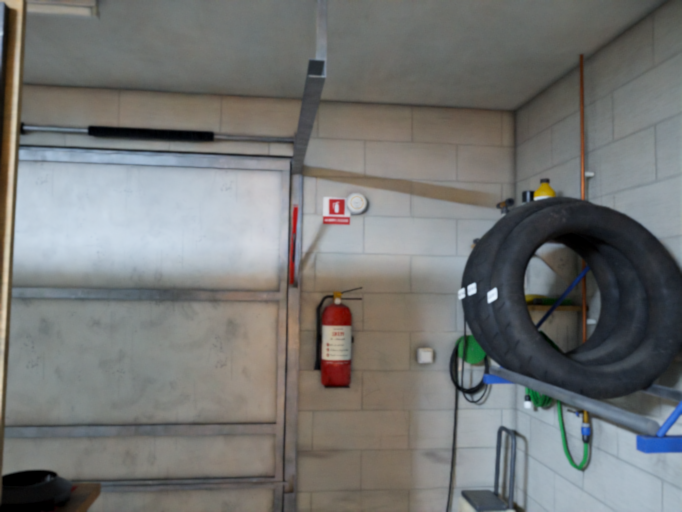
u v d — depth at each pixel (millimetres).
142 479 2901
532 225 1773
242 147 3031
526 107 3083
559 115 2724
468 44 2370
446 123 3177
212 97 3028
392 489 3017
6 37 989
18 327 2877
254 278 3035
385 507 3006
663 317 1756
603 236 1845
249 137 2983
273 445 2994
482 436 3093
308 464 2972
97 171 2971
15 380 2861
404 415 3048
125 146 2958
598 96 2400
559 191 2707
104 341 2923
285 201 3054
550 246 2524
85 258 2937
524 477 3001
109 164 2980
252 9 2101
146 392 2933
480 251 1897
